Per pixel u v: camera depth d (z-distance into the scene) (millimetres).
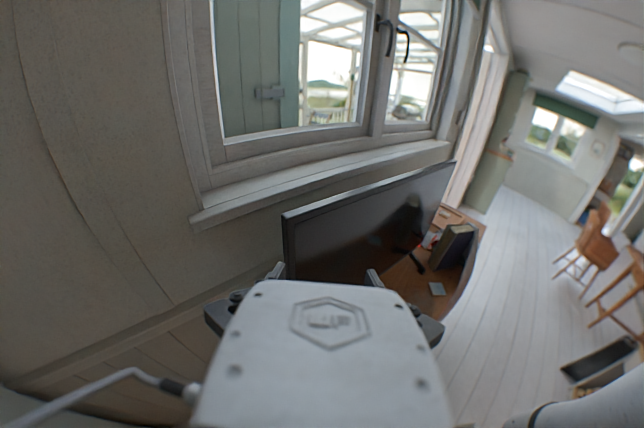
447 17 579
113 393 349
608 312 723
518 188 3133
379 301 111
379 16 408
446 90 812
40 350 190
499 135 1865
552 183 2529
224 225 376
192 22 223
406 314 99
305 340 77
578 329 909
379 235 408
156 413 523
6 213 118
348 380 58
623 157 1799
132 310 317
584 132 1782
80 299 235
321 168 487
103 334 288
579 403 117
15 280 143
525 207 2663
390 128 711
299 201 475
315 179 434
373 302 110
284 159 467
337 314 98
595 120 1511
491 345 1007
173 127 237
